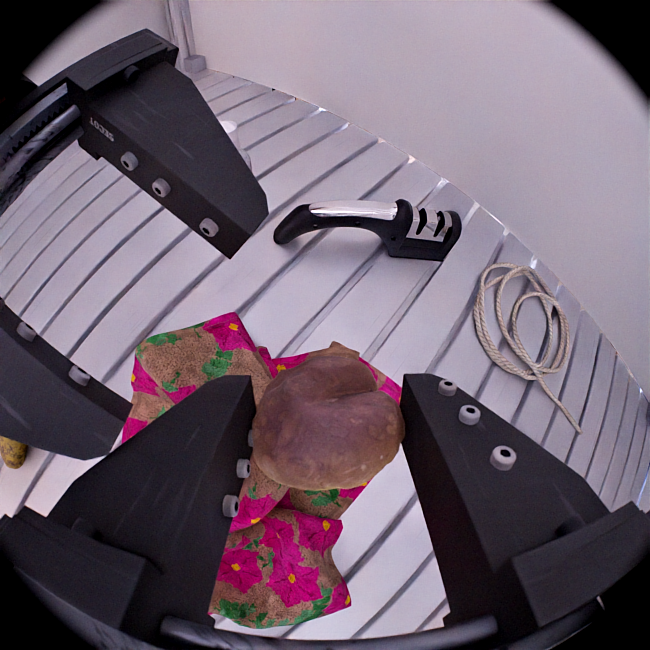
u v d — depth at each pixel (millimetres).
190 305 259
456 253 318
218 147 72
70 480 185
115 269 260
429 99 275
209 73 418
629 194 174
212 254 279
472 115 257
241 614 140
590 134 168
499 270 320
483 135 269
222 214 73
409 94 285
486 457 55
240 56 364
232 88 396
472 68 205
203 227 79
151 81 58
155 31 300
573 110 164
